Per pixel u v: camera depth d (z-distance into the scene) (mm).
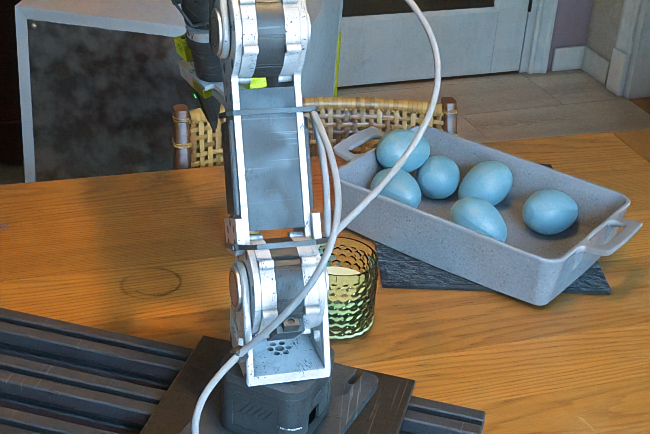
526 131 3753
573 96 4031
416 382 1288
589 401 1278
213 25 1063
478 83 4077
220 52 1055
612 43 4085
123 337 1254
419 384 1285
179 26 1925
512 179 1609
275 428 1083
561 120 3847
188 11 1290
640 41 3944
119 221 1550
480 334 1376
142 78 1979
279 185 1070
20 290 1393
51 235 1508
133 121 2019
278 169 1070
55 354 1255
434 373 1304
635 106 3990
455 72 4091
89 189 1621
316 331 1101
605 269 1525
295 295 1041
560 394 1286
